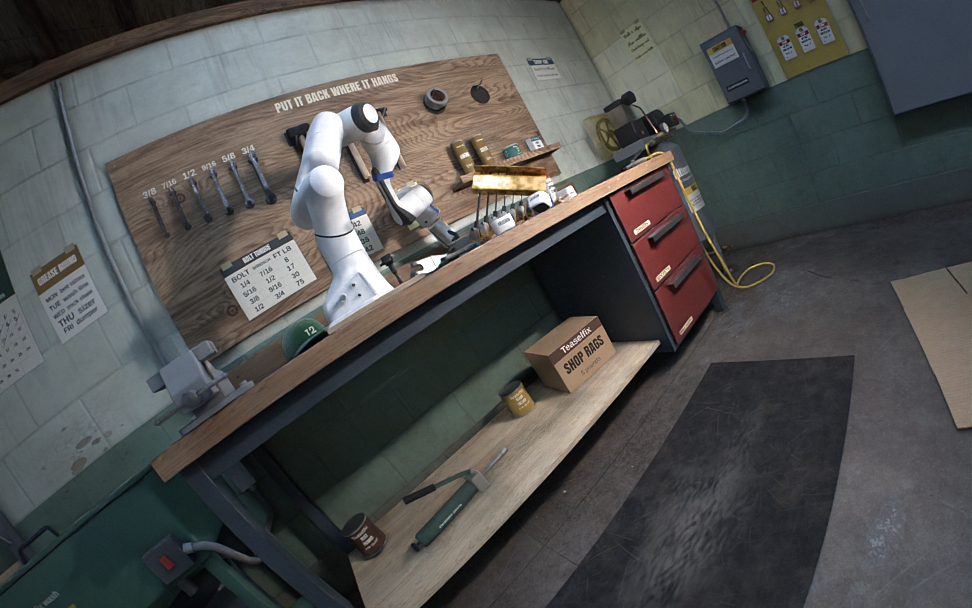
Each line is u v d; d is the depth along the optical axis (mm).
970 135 1278
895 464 682
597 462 1296
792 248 2151
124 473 646
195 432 461
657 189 1578
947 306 979
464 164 1617
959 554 419
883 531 567
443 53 1681
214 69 943
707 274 1777
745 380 1299
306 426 1122
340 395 1228
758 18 1684
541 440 1266
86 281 636
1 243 401
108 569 337
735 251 2618
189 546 477
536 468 1124
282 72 1140
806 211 2155
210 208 949
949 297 1005
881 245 1594
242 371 973
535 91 2088
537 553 1000
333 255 828
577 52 2413
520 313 1834
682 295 1594
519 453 1248
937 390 766
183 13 1294
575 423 1270
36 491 401
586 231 1487
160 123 815
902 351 967
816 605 517
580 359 1528
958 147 1352
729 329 1697
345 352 687
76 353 594
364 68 1392
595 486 1182
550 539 1035
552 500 1206
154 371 784
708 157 2404
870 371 987
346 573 1088
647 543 871
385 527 1128
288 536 986
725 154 2314
